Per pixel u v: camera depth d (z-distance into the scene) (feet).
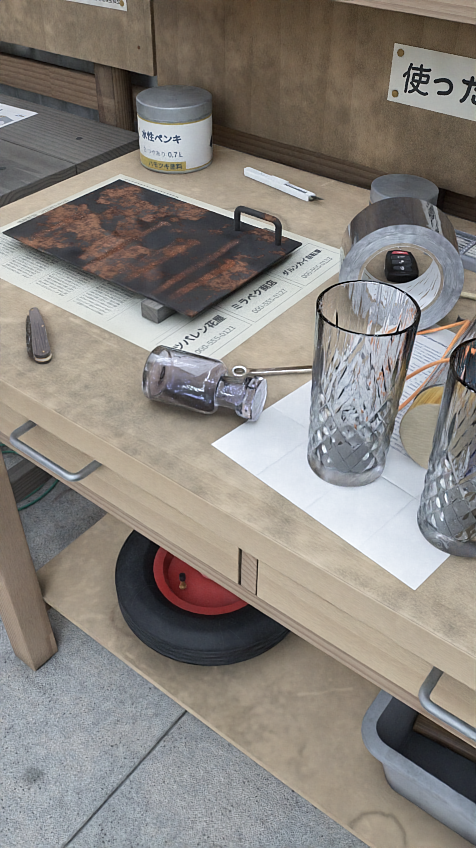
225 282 2.570
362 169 3.550
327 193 3.316
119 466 2.084
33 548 5.175
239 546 1.907
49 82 4.590
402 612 1.635
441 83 2.893
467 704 1.886
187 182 3.396
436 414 1.842
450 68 2.839
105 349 2.385
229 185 3.373
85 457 2.494
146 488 2.053
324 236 2.995
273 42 3.260
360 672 2.140
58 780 3.952
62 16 3.961
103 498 2.591
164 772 3.995
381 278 2.743
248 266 2.657
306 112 3.350
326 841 3.727
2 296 2.629
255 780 3.967
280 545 1.787
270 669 3.868
